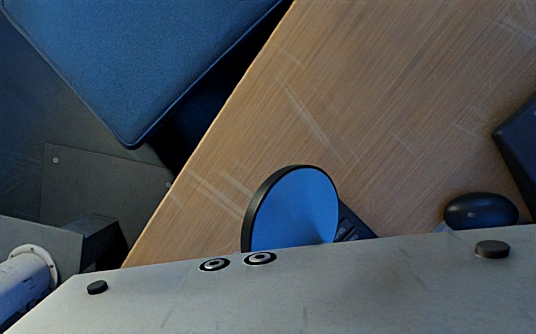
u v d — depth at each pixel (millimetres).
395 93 375
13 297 575
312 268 71
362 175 423
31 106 1076
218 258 90
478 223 396
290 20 358
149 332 65
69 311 84
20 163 1166
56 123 1093
